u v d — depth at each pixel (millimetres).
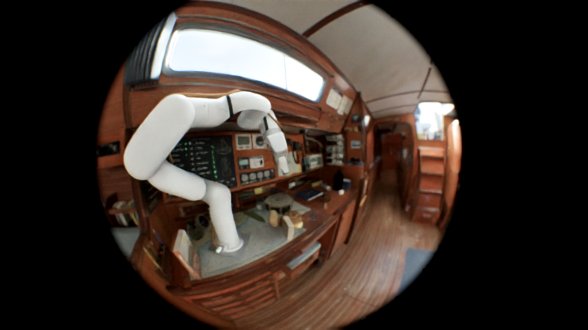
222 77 325
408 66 275
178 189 228
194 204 688
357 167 925
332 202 796
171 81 222
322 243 809
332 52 431
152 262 103
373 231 1109
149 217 219
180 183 234
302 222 599
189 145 538
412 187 1115
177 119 144
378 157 2726
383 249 724
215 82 326
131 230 191
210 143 618
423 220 642
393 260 489
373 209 1649
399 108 1055
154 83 176
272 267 316
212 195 337
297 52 395
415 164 1132
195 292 128
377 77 566
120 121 130
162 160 146
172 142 152
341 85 693
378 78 575
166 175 199
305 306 370
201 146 583
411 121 1109
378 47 276
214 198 336
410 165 1253
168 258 184
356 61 463
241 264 309
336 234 737
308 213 689
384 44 230
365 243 955
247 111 347
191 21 105
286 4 153
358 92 853
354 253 866
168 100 123
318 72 528
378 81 615
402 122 1273
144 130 100
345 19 181
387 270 418
